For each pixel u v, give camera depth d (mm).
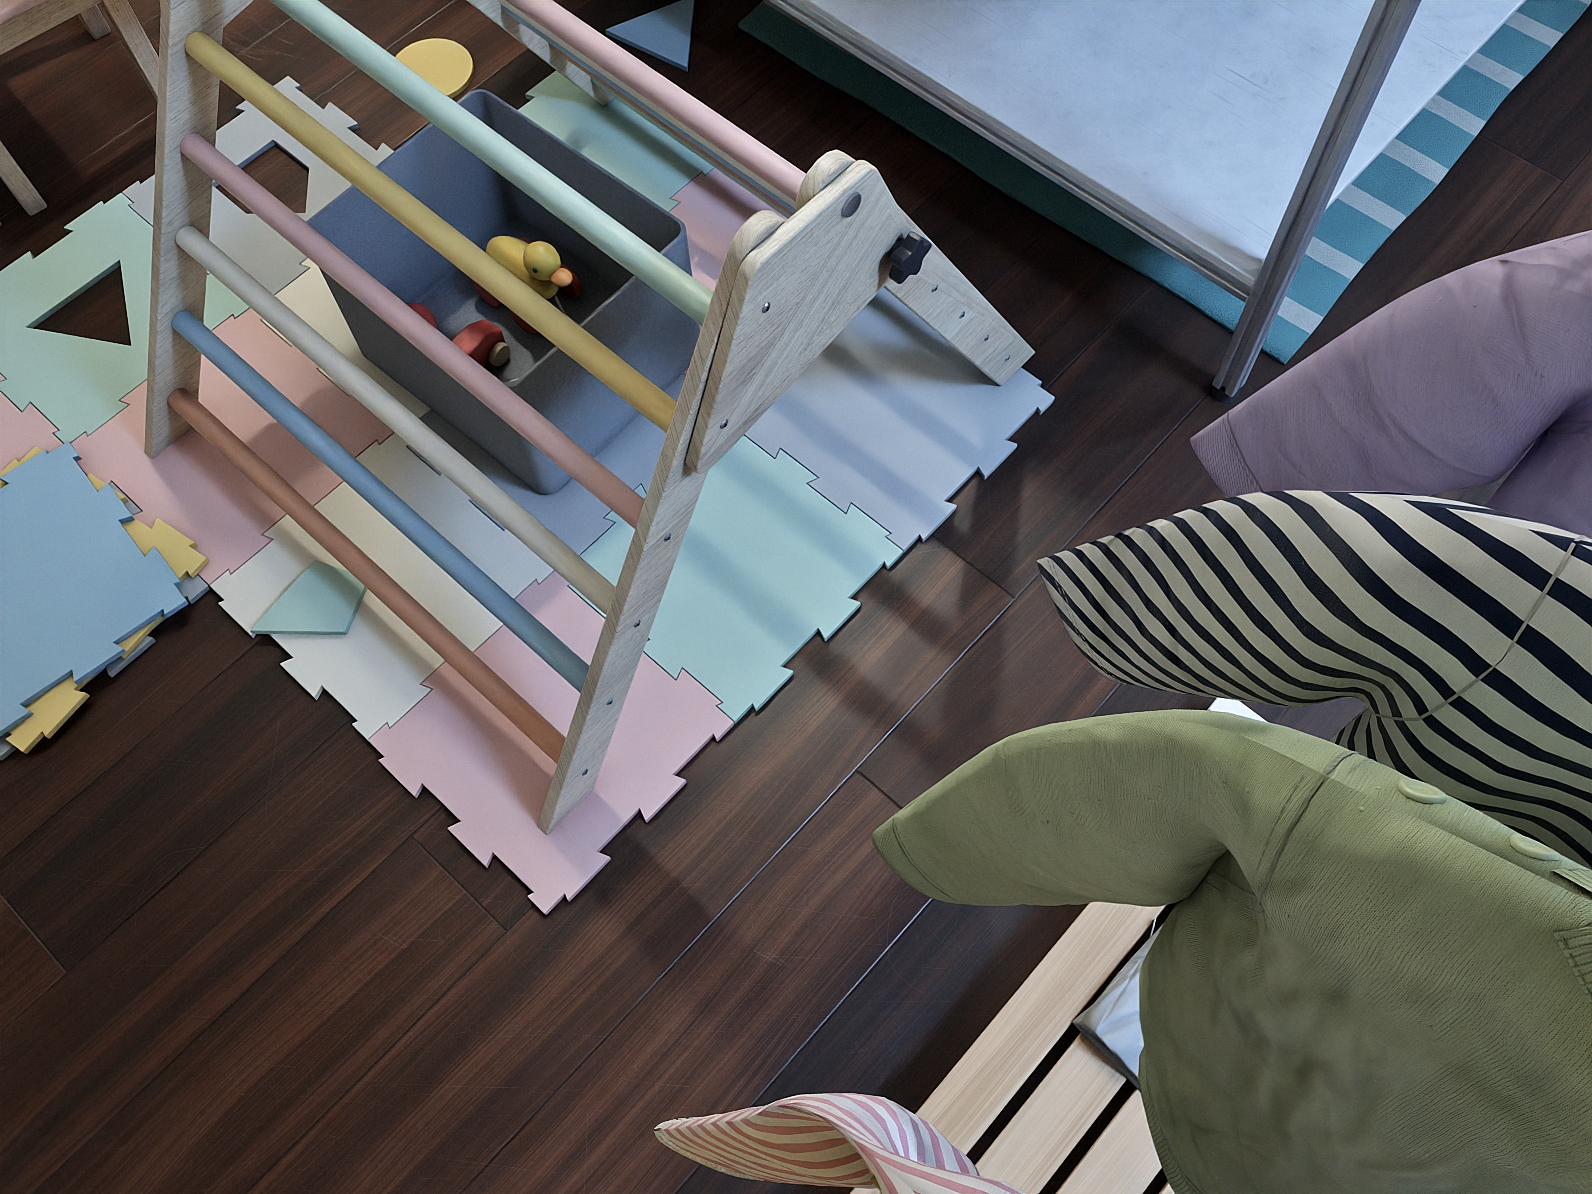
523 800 1586
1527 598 365
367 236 1746
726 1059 1466
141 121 2072
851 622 1685
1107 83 1752
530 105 2055
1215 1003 436
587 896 1546
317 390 1841
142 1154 1439
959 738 1617
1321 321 1864
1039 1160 1346
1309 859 337
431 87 1293
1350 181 1675
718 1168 487
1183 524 484
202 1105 1459
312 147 1405
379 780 1611
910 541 1721
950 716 1629
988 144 2001
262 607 1702
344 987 1508
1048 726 417
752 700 1633
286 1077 1469
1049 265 1916
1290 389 579
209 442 1809
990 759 444
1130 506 1747
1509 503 528
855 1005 1487
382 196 1369
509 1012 1493
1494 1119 343
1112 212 1703
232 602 1706
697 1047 1472
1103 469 1771
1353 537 401
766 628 1673
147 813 1600
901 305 1879
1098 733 393
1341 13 1795
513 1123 1443
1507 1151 345
